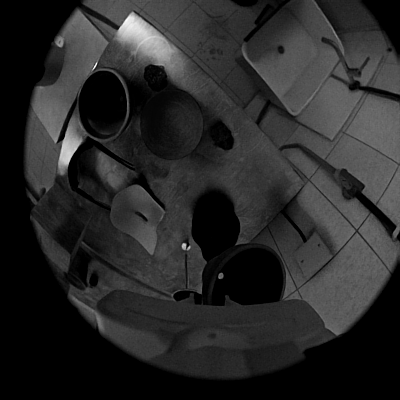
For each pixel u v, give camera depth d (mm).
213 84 348
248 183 440
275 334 87
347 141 482
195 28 1159
